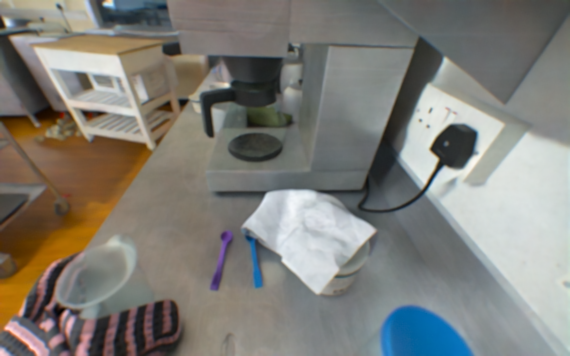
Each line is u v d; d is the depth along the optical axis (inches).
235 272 14.44
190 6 11.42
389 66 13.86
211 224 17.38
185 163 23.48
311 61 17.79
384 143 20.63
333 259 11.24
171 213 18.09
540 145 9.38
